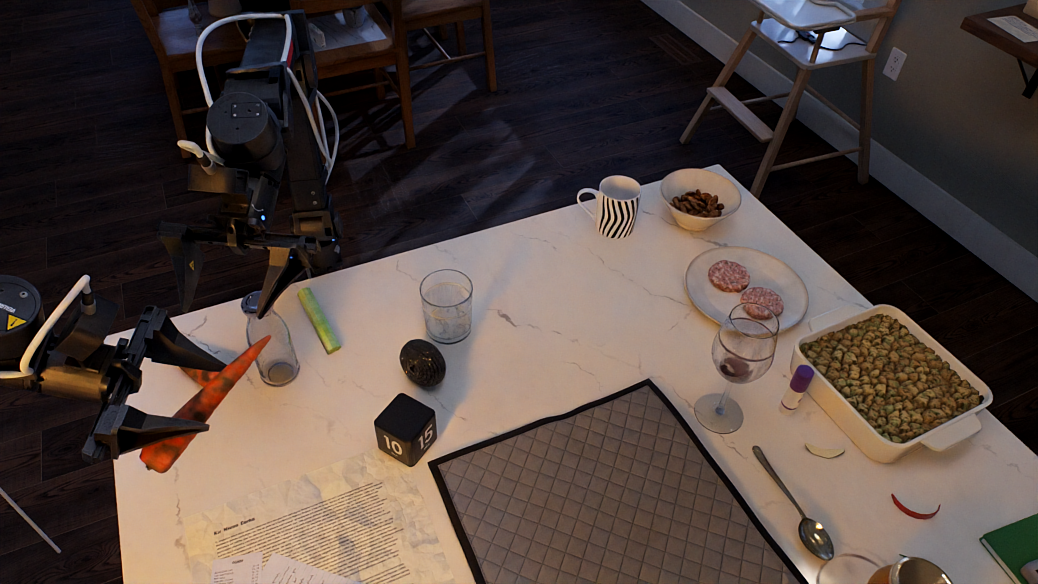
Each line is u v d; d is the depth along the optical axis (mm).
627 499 980
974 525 972
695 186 1427
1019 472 1032
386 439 991
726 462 1031
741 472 1020
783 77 3400
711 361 1162
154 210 2793
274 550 921
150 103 3331
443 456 1014
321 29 2920
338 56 2768
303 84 1049
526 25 3998
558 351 1167
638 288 1274
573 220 1401
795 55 2616
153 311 743
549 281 1280
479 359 1151
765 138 2724
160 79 3484
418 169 3027
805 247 1365
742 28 3574
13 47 3669
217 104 737
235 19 907
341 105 3363
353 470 1005
